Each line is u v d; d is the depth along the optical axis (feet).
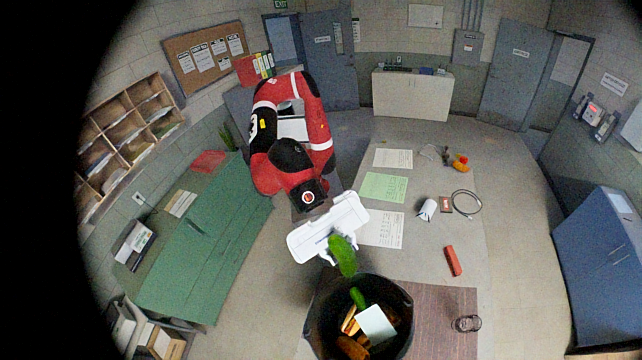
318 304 1.763
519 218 6.446
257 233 6.159
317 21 8.294
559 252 5.017
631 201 3.118
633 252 2.229
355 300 1.963
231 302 4.407
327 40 9.225
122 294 1.998
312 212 3.584
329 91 11.727
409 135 10.407
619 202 3.167
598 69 4.031
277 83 1.840
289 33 9.556
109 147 1.777
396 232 3.049
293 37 8.973
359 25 8.996
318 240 1.288
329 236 1.318
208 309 3.619
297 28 8.515
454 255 2.565
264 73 5.294
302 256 1.234
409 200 3.505
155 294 2.187
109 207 1.981
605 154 4.267
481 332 1.931
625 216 2.839
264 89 1.783
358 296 1.984
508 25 6.984
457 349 1.817
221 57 4.640
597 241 3.467
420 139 10.120
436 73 9.951
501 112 10.652
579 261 4.001
